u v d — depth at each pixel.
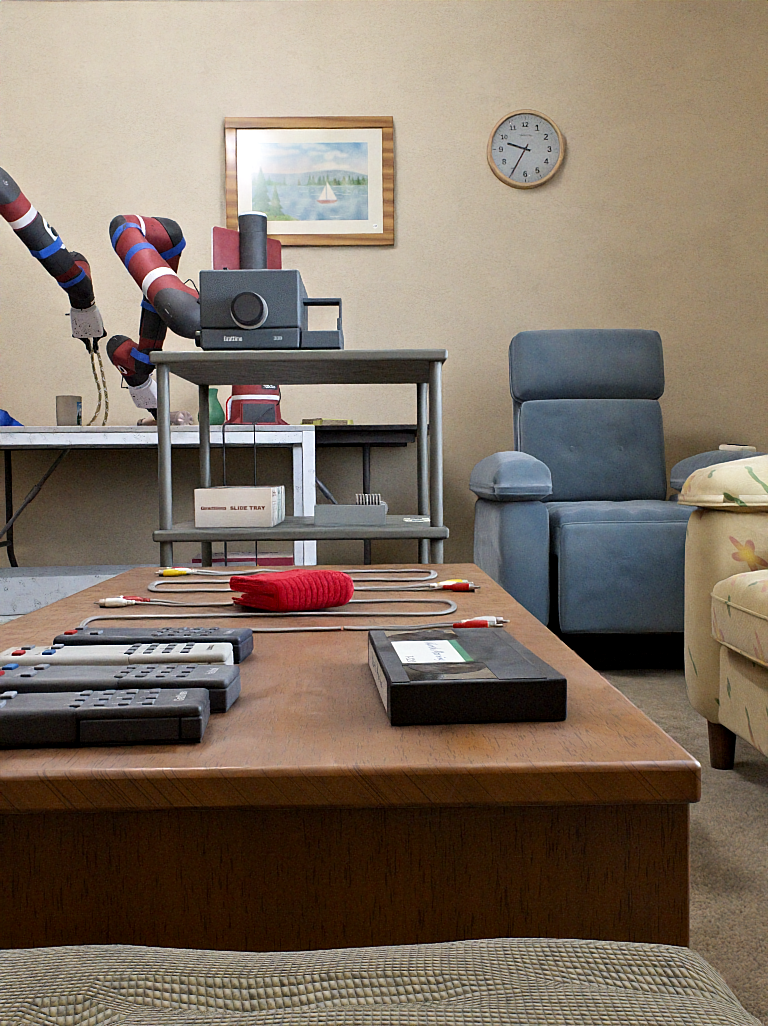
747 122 3.953
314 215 3.922
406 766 0.499
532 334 3.481
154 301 2.749
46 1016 0.325
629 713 0.598
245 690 0.671
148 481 3.976
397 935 0.520
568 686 0.673
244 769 0.497
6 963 0.362
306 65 3.919
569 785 0.498
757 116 3.953
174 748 0.533
